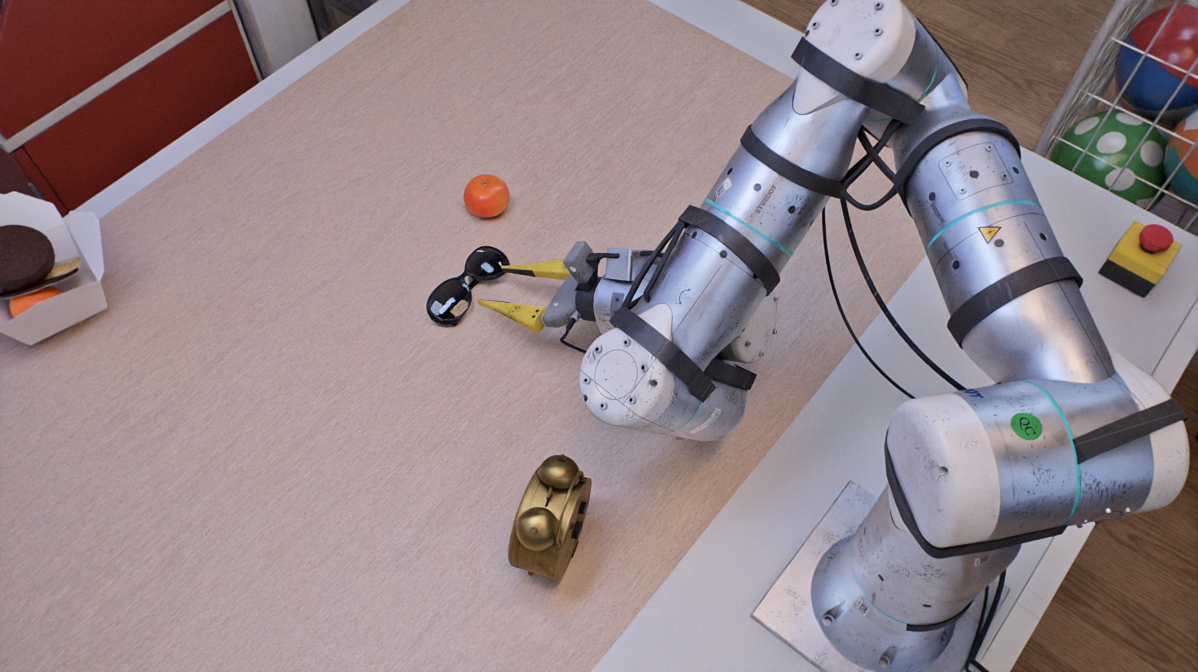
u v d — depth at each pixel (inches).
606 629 42.50
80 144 62.08
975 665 41.10
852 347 50.48
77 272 51.71
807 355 50.14
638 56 61.86
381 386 48.81
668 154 57.43
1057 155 73.82
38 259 47.90
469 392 48.70
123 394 48.37
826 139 35.74
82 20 57.62
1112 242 54.41
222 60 67.40
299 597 43.06
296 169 56.40
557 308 46.64
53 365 49.19
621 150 57.55
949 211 33.46
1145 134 70.43
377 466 46.48
